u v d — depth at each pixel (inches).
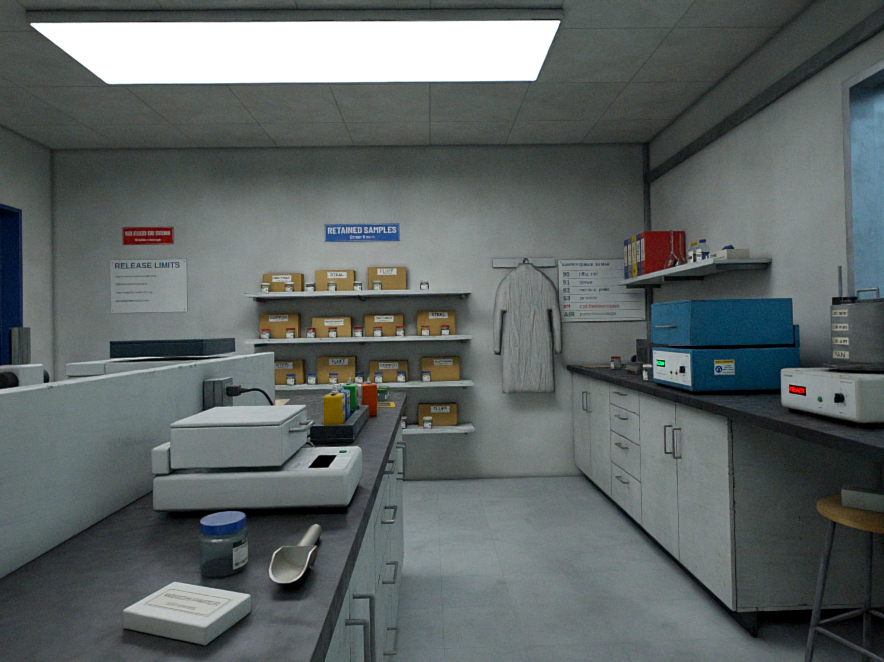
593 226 176.57
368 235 174.41
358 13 100.19
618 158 177.09
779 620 87.94
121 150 172.91
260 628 22.81
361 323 174.17
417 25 101.82
